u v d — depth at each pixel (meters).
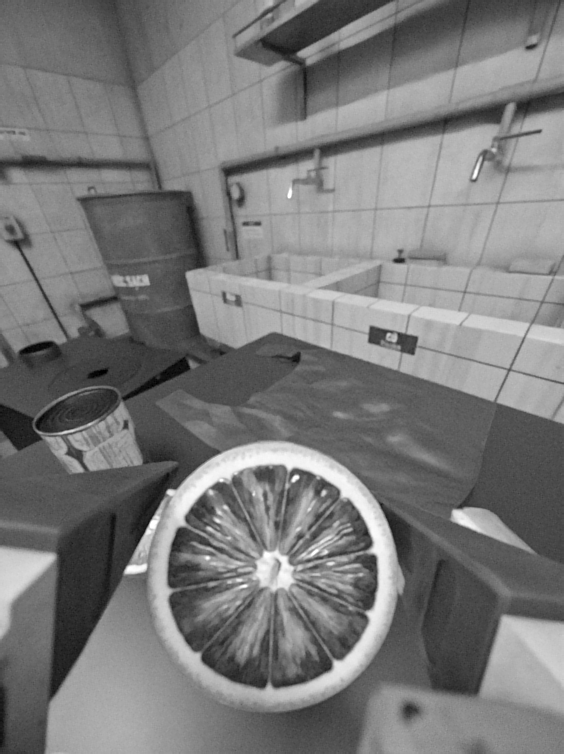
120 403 0.278
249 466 0.079
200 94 1.419
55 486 0.060
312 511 0.078
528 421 0.358
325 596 0.076
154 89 1.638
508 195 0.804
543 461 0.305
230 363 0.551
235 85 1.260
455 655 0.054
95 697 0.178
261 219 1.496
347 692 0.173
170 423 0.407
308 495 0.078
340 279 0.898
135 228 1.473
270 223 1.464
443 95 0.808
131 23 1.549
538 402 0.501
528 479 0.288
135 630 0.206
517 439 0.334
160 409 0.438
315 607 0.075
